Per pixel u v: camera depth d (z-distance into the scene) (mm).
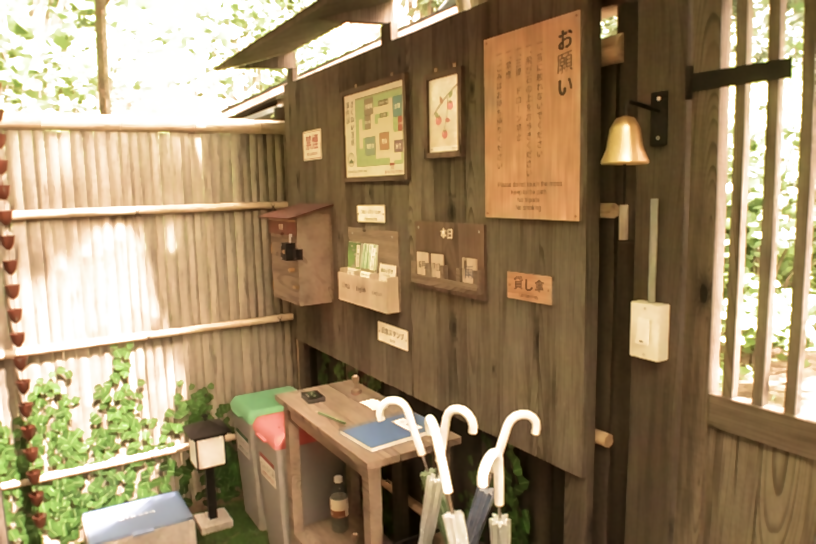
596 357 1453
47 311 2483
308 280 2474
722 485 1240
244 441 2701
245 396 2800
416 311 2023
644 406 1372
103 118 2498
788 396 1110
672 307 1291
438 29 1789
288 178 2850
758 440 1160
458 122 1723
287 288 2566
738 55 1133
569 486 1528
